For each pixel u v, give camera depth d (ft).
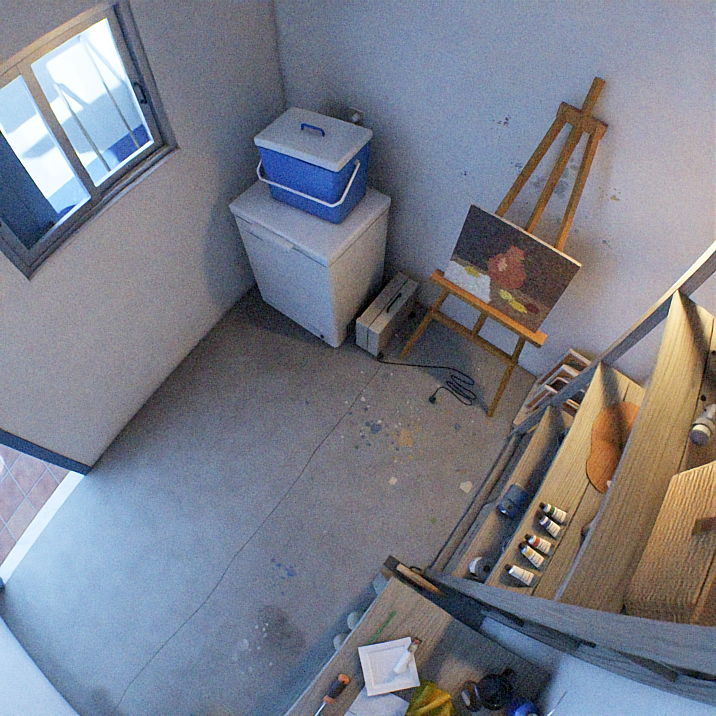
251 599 6.020
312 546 6.421
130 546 6.265
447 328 8.154
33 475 6.666
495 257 5.050
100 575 6.003
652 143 3.286
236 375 7.663
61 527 6.298
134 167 4.673
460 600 6.065
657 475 2.286
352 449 7.123
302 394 7.531
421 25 3.789
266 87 5.492
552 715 2.764
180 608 5.884
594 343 6.039
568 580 2.046
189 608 5.895
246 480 6.851
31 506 6.414
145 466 6.879
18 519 6.272
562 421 5.409
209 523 6.516
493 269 5.185
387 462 7.036
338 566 6.294
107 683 5.179
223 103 5.048
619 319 5.340
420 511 6.689
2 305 3.832
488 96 4.084
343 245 5.527
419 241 6.914
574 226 4.735
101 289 5.138
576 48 3.046
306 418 7.342
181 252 6.158
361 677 3.280
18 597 5.629
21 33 2.296
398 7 3.733
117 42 3.358
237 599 6.008
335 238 5.552
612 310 5.314
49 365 4.929
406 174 5.865
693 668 0.906
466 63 3.897
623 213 4.128
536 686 3.198
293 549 6.391
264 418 7.325
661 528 2.041
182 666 5.464
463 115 4.490
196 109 4.743
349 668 3.316
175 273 6.307
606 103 3.301
